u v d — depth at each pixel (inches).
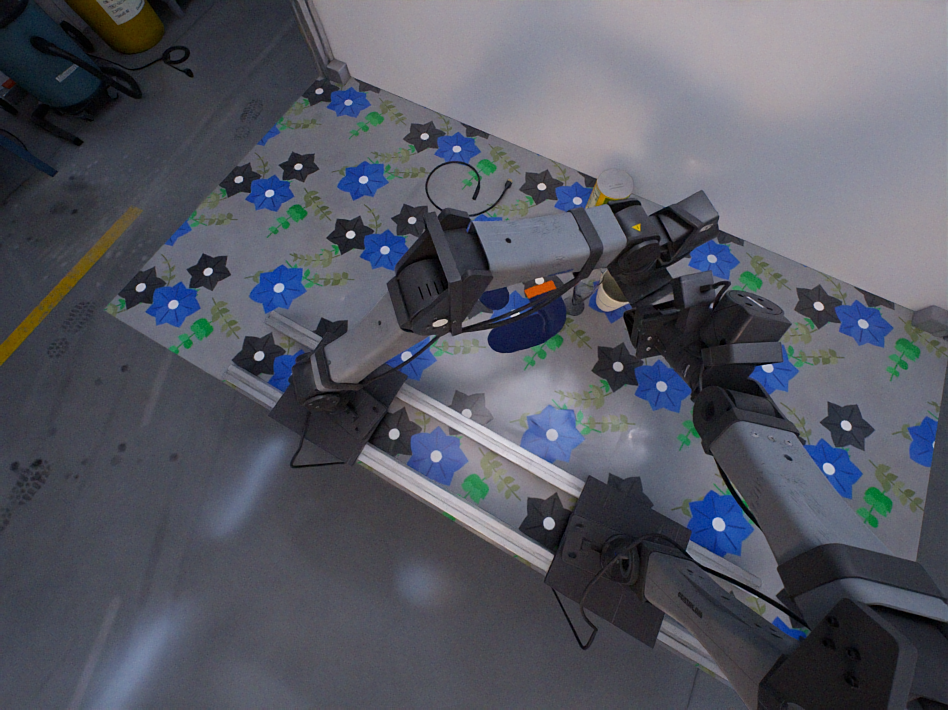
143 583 47.44
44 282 60.76
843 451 25.07
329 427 24.22
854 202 23.56
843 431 25.47
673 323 18.68
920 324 27.36
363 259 29.70
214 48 77.57
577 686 44.06
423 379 26.66
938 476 51.23
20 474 51.55
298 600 46.83
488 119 32.25
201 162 68.32
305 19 30.62
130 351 57.06
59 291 60.23
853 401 26.11
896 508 23.96
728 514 23.88
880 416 25.78
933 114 18.23
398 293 14.65
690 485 24.42
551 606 46.58
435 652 45.12
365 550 48.56
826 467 24.75
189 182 66.92
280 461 52.02
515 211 31.09
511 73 27.40
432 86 32.10
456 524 49.50
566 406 26.04
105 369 56.19
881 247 25.21
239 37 78.58
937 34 15.99
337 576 47.65
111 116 71.83
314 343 26.48
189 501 50.44
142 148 69.37
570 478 23.45
